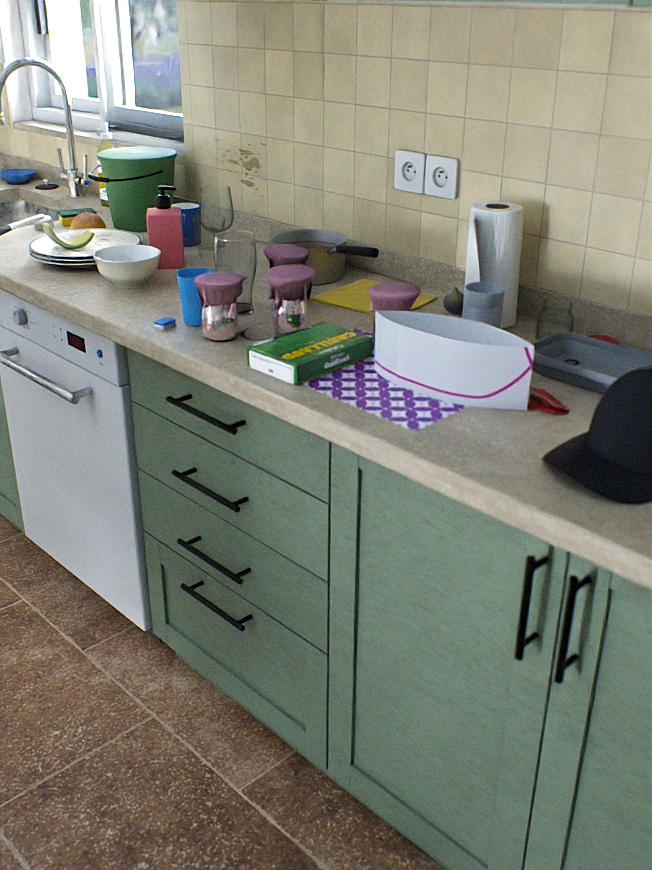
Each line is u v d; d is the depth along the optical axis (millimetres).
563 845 1383
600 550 1095
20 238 2368
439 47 1795
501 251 1689
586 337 1608
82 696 2143
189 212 2255
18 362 2133
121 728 2051
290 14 2053
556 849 1397
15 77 3094
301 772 1940
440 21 1775
